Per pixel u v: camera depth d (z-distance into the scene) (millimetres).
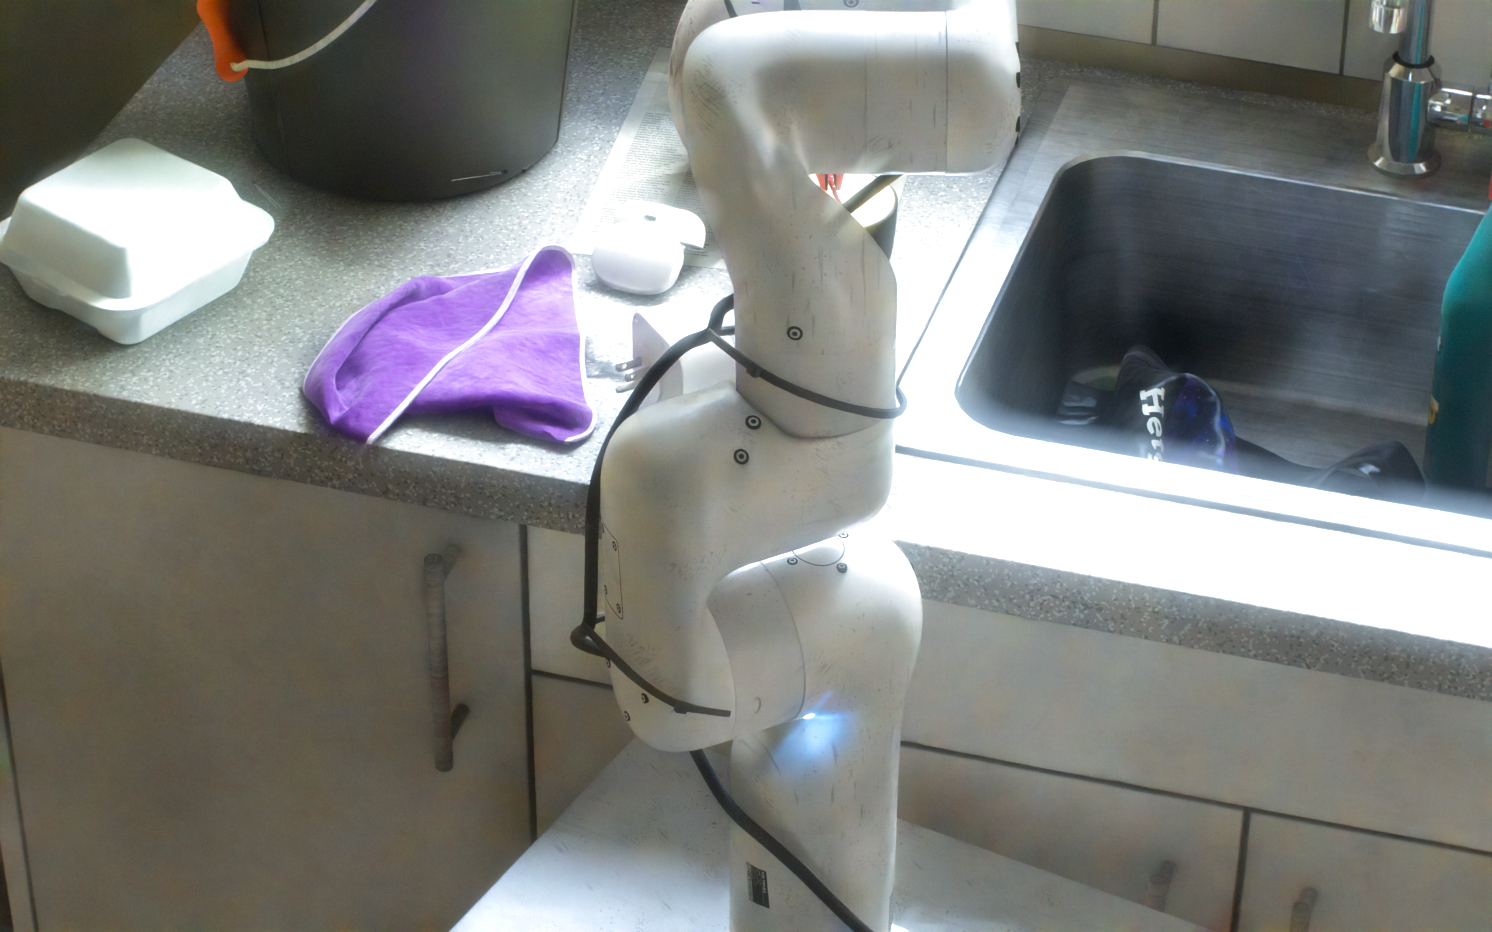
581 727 2551
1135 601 2312
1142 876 2477
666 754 2454
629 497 2006
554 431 2422
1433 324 2719
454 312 2528
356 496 2502
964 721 2452
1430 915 2424
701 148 1965
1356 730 2364
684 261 2604
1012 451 2415
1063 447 2419
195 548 2569
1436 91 2671
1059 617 2335
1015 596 2336
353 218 2650
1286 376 2774
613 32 2874
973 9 1992
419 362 2465
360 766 2631
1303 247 2721
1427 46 2658
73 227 2490
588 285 2579
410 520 2499
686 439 1995
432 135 2630
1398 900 2426
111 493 2565
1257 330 2764
